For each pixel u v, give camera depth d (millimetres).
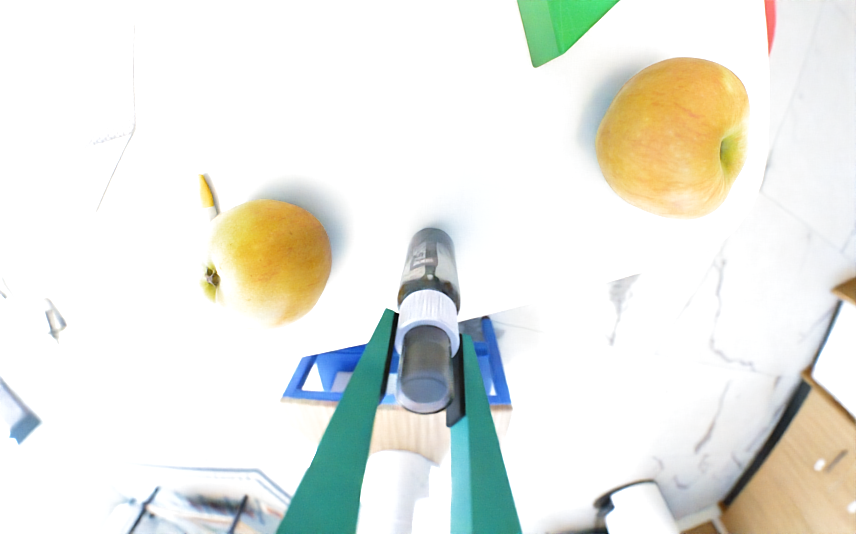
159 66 127
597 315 819
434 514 1403
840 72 480
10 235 169
